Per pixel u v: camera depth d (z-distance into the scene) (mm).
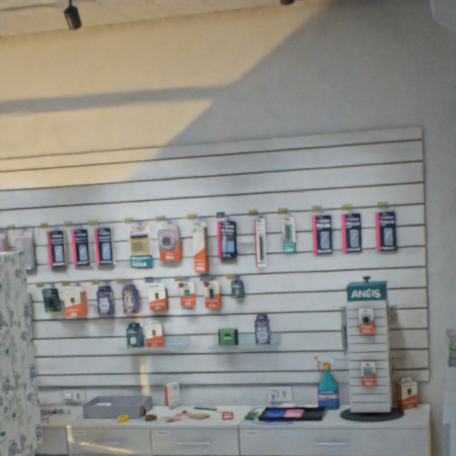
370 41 4748
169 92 5044
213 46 4947
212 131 5020
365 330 4643
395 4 4690
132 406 5078
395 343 4940
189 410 5185
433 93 4713
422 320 4886
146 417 4997
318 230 4928
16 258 4719
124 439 4976
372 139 4804
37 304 5412
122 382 5359
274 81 4897
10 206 5357
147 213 5163
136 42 5045
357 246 4896
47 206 5315
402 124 4773
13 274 4672
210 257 5114
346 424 4676
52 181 5270
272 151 4953
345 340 4794
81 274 5316
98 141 5185
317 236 4934
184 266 5158
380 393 4707
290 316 5056
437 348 4908
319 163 4889
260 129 4955
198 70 4986
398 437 4611
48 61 5183
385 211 4843
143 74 5063
